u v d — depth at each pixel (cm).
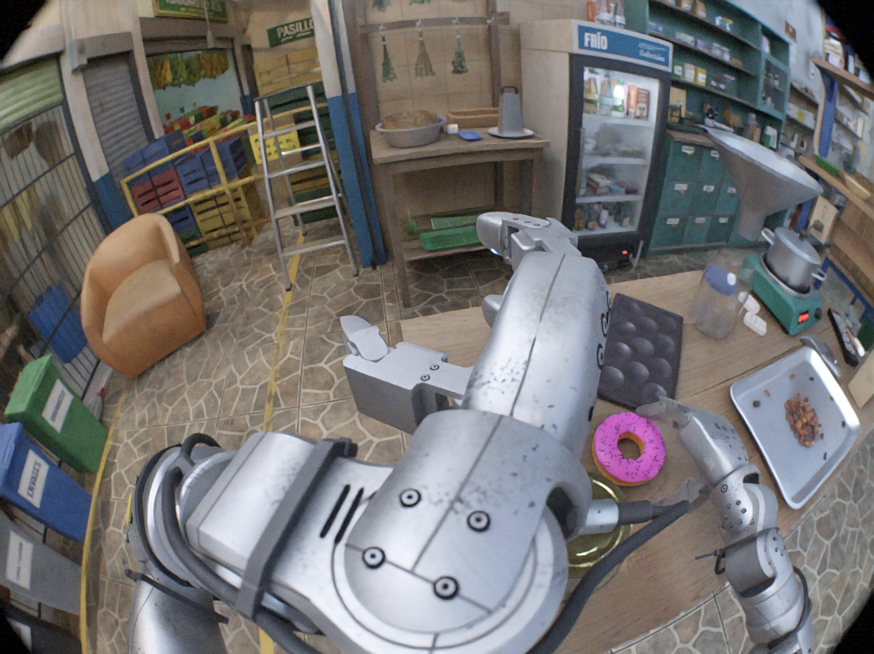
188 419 155.2
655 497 37.4
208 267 262.1
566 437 9.2
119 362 160.7
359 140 173.0
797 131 184.6
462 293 203.2
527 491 7.1
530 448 7.9
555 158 162.2
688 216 191.7
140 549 11.5
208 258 273.9
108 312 163.1
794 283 49.8
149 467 12.0
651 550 32.6
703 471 26.5
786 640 9.0
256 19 477.8
